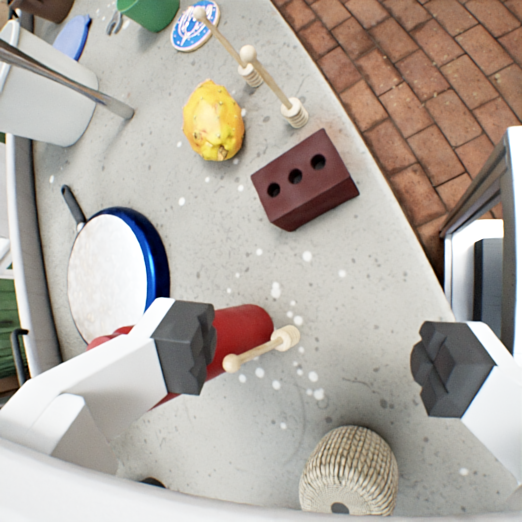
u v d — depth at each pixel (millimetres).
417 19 908
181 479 343
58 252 509
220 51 333
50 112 413
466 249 726
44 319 490
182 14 363
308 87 275
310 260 269
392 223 235
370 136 999
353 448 199
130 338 57
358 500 172
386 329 235
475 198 404
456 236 739
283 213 229
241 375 302
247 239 304
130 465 395
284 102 244
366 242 245
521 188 243
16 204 505
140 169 395
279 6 1197
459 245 735
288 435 274
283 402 278
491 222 704
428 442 213
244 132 310
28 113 389
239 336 226
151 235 355
